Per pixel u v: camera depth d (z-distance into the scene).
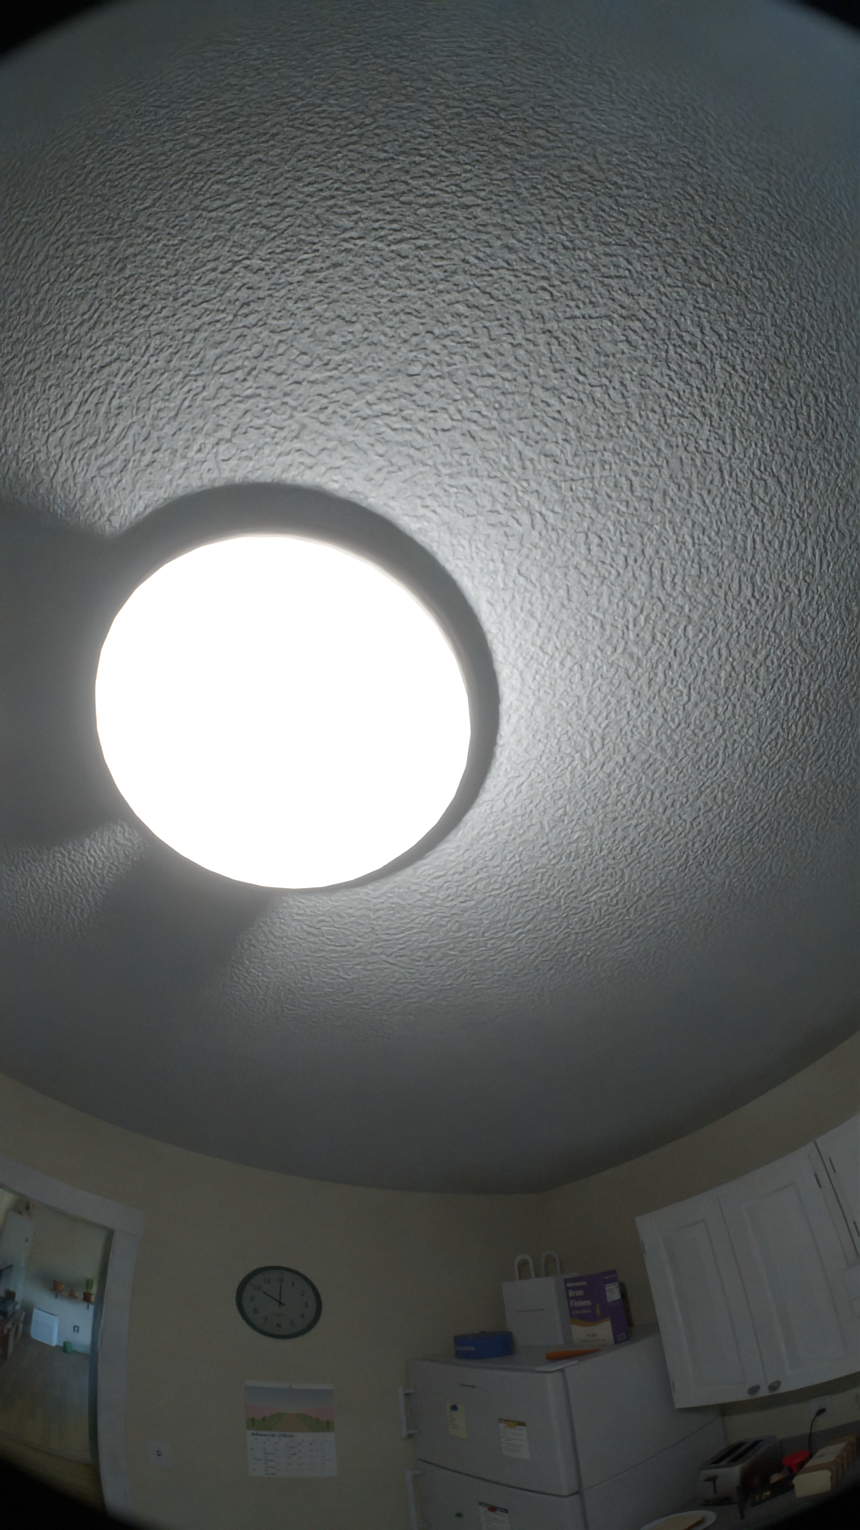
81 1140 0.969
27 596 0.334
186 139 0.136
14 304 0.189
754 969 0.716
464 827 0.496
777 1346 0.416
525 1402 0.490
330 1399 0.581
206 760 0.330
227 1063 0.767
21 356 0.221
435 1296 1.092
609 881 0.555
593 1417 0.412
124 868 0.501
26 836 0.470
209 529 0.332
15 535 0.304
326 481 0.324
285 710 0.320
